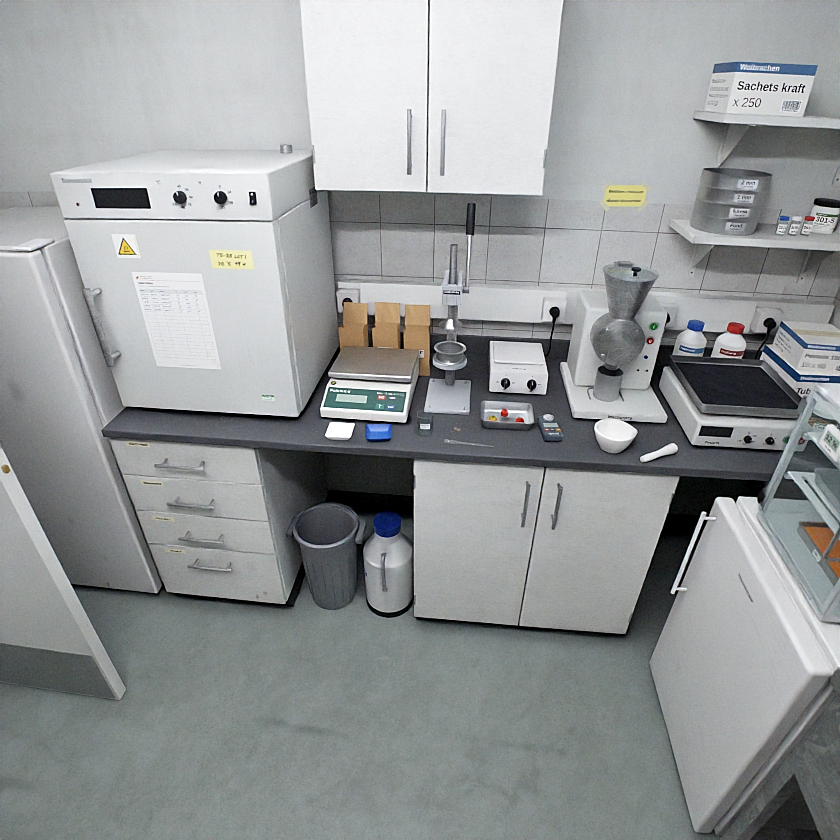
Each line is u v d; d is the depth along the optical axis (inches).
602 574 70.54
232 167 54.28
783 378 70.94
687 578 64.40
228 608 84.75
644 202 71.11
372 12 52.54
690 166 68.25
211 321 59.81
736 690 51.15
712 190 63.14
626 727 68.94
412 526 101.20
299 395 65.83
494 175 59.55
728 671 52.99
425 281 80.11
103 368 69.08
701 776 56.59
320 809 60.65
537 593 73.73
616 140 67.63
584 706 71.44
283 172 55.08
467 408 69.18
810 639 42.94
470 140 57.91
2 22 66.89
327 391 68.15
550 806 61.04
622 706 71.39
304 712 70.55
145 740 66.87
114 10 65.21
